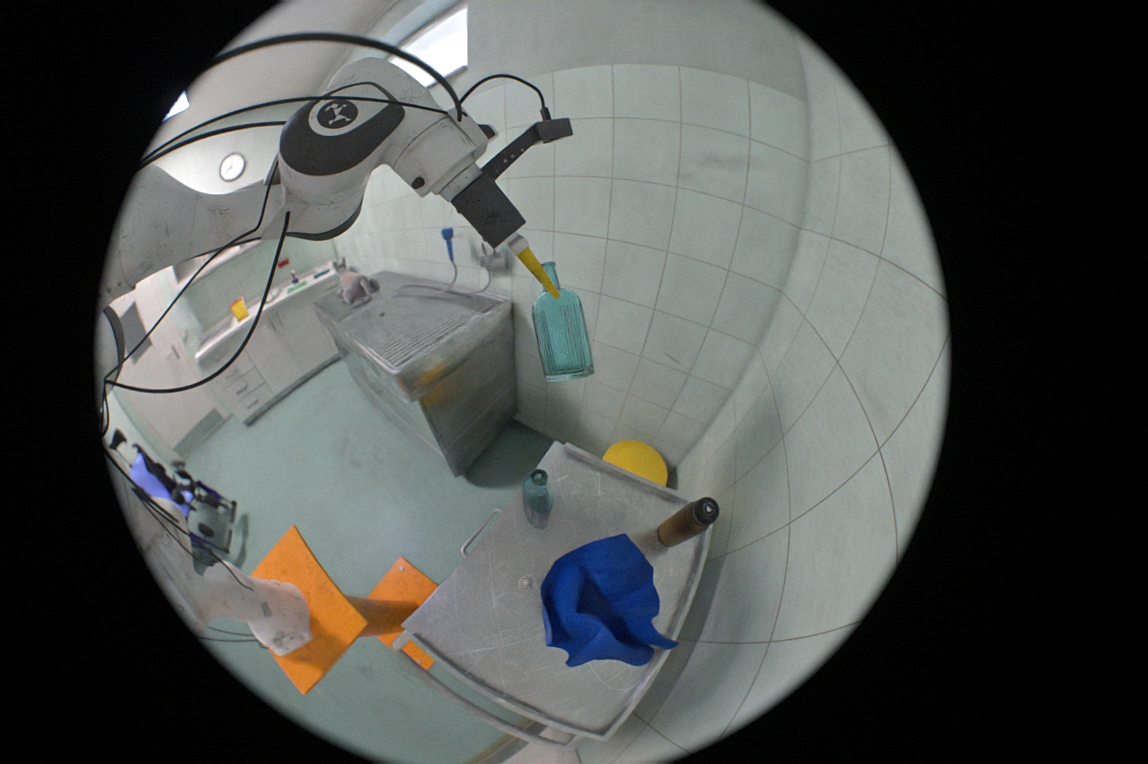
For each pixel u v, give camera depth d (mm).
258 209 126
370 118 104
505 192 814
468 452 1204
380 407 1473
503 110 607
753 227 421
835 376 188
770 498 265
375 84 94
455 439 1070
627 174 559
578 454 495
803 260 321
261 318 1356
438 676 412
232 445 1177
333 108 82
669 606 229
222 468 961
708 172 421
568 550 346
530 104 554
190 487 421
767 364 474
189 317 858
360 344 822
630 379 943
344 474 1231
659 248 631
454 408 995
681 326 711
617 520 382
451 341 843
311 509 989
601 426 1186
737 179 380
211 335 1050
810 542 112
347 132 98
